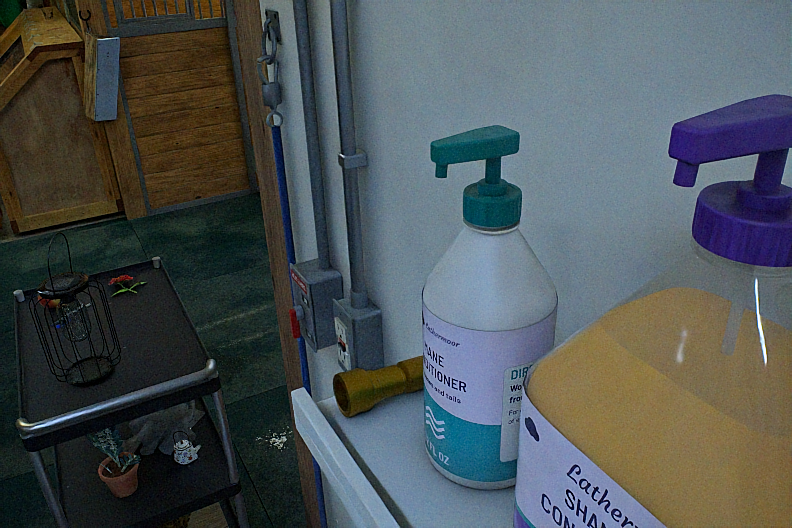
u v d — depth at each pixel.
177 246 4.306
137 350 1.759
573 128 0.455
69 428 1.466
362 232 0.841
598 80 0.423
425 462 0.476
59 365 1.708
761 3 0.316
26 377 1.666
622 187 0.428
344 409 0.521
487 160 0.381
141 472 1.837
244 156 4.975
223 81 4.678
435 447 0.454
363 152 0.771
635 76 0.396
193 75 4.563
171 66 4.471
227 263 4.065
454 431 0.431
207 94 4.661
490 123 0.539
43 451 2.636
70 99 4.361
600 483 0.277
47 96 4.288
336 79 0.726
